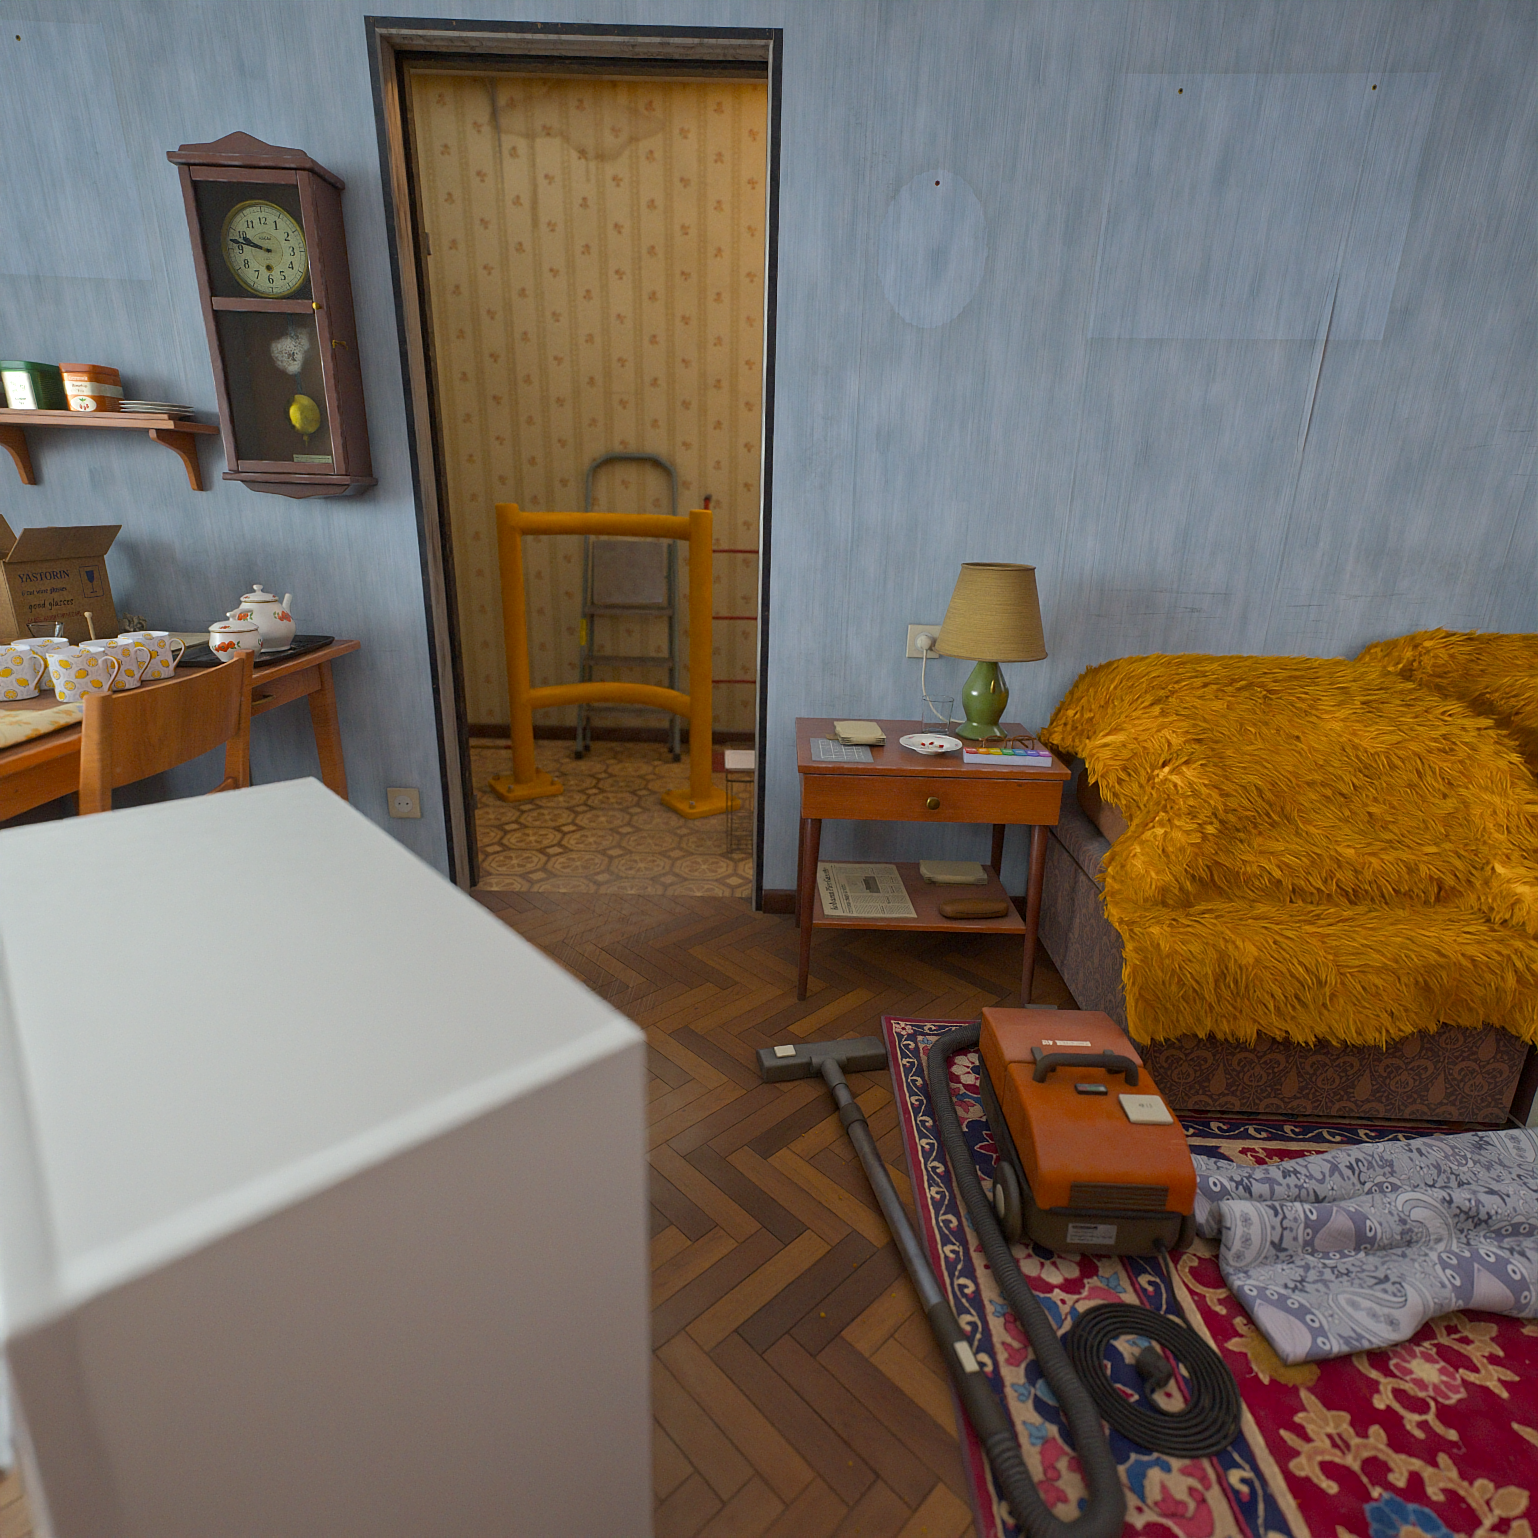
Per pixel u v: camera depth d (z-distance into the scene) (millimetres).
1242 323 2039
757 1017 1995
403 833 2446
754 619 3797
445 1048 612
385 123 1951
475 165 3478
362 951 736
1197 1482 1080
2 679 1547
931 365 2074
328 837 970
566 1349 653
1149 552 2191
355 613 2268
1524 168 1946
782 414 2110
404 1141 526
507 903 2513
